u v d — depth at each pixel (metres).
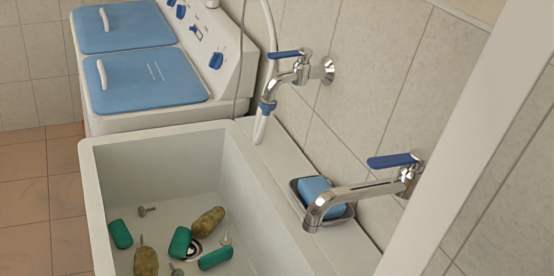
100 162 1.092
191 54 1.383
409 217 0.283
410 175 0.606
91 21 1.599
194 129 1.089
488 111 0.220
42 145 2.393
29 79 2.342
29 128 2.523
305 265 0.779
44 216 1.983
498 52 0.211
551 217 0.495
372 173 0.789
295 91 1.019
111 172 1.117
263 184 0.927
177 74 1.267
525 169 0.517
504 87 0.210
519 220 0.532
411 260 0.287
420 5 0.635
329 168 0.921
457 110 0.238
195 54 1.357
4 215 1.999
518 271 0.542
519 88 0.203
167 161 1.126
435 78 0.626
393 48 0.698
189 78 1.246
